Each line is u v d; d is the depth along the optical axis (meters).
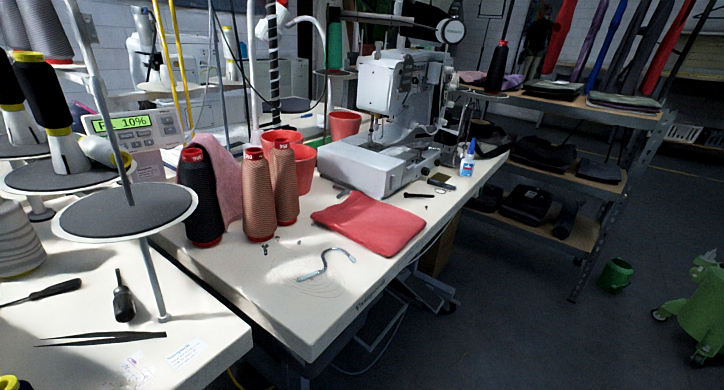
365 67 0.757
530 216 1.617
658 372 1.300
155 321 0.421
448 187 0.839
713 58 3.825
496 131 1.151
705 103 3.976
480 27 5.047
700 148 4.128
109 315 0.425
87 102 1.827
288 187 0.601
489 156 1.104
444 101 0.996
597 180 1.432
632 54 4.178
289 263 0.542
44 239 0.547
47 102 0.359
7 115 0.441
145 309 0.437
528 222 1.633
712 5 2.063
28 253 0.466
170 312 0.435
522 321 1.462
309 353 0.418
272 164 0.583
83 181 0.382
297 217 0.669
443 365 1.236
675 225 2.405
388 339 1.319
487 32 5.015
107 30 1.798
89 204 0.341
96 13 1.743
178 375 0.363
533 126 4.803
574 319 1.500
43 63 0.351
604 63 4.356
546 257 1.910
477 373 1.219
